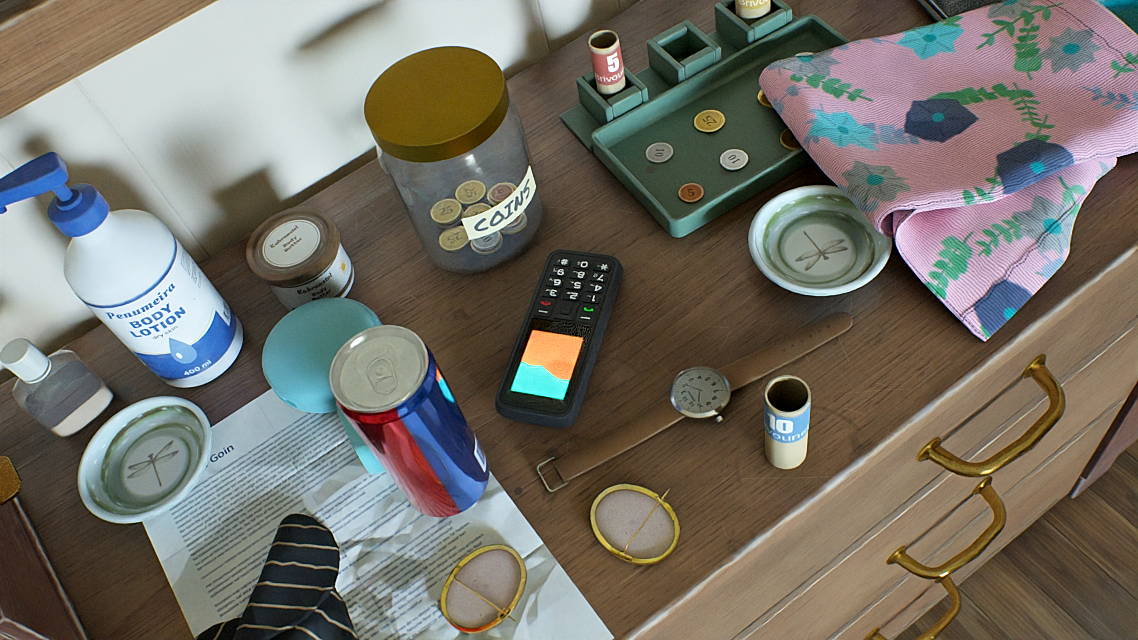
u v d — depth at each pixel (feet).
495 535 2.001
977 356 2.050
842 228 2.263
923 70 2.450
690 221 2.325
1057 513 4.495
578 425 2.117
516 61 2.850
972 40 2.482
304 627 1.921
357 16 2.447
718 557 1.898
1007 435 2.756
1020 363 2.331
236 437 2.248
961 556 2.858
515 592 1.919
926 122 2.327
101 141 2.264
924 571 2.852
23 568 1.993
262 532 2.095
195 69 2.286
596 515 1.985
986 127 2.264
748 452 2.014
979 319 2.063
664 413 2.078
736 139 2.500
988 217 2.138
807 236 2.268
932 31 2.532
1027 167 2.147
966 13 2.540
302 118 2.548
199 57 2.272
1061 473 3.753
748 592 2.235
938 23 2.544
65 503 2.224
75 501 2.223
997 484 3.137
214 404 2.314
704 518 1.948
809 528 2.186
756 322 2.191
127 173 2.356
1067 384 2.787
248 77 2.380
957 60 2.457
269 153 2.558
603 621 1.864
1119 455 4.600
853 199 2.170
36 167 1.874
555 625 1.874
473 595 1.930
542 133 2.650
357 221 2.578
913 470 2.391
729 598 2.176
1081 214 2.209
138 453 2.235
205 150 2.441
